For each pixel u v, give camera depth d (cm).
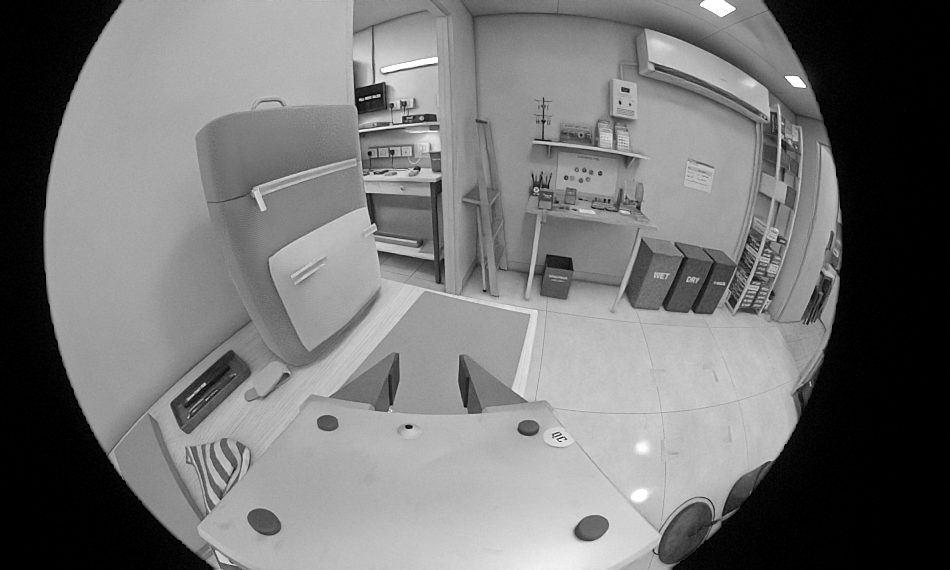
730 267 102.3
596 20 108.6
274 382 27.0
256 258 24.7
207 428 16.9
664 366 100.5
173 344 22.9
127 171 13.5
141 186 16.9
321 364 33.8
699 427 51.6
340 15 46.2
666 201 142.7
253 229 23.7
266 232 25.4
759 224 84.8
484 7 126.8
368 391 9.1
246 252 23.8
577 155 162.4
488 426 5.4
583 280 199.2
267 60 33.9
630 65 114.6
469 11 134.5
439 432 5.2
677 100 107.0
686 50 71.7
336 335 39.2
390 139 217.6
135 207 16.3
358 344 38.5
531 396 107.8
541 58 141.7
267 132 22.8
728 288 127.4
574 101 146.8
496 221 200.0
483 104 174.7
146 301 18.6
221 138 18.0
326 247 32.3
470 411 10.4
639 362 110.4
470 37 143.8
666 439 58.3
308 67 44.5
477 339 39.0
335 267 33.5
